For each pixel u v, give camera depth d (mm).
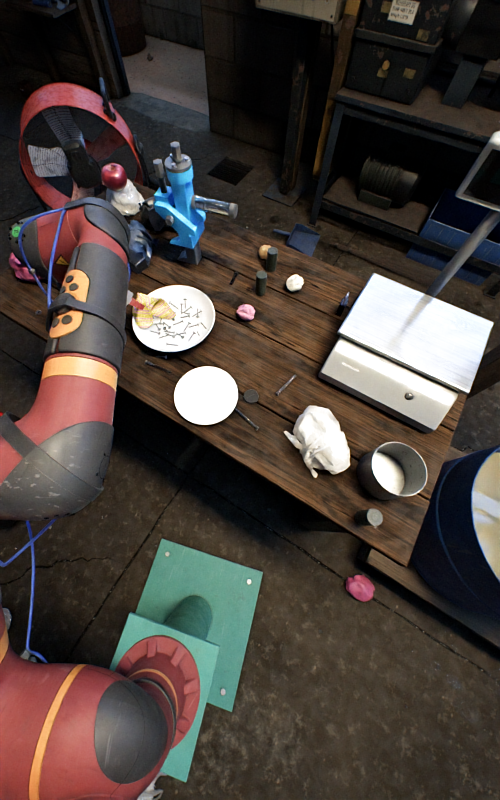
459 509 874
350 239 2131
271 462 709
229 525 1391
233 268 958
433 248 1876
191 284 934
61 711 394
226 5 1984
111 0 2960
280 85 2166
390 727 1109
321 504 670
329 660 1189
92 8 2436
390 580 1295
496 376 933
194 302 880
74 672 442
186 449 1537
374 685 1157
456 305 1885
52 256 441
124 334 426
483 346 708
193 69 3177
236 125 2548
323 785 1051
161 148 2605
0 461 301
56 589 1297
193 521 1399
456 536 877
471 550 825
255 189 2366
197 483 1468
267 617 1248
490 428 1562
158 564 1319
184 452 1531
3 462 301
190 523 1396
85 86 3039
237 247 995
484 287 1941
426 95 1514
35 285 939
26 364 1750
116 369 403
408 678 1164
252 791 1047
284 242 2127
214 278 942
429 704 1133
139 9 3183
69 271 411
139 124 2762
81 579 1311
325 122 1702
